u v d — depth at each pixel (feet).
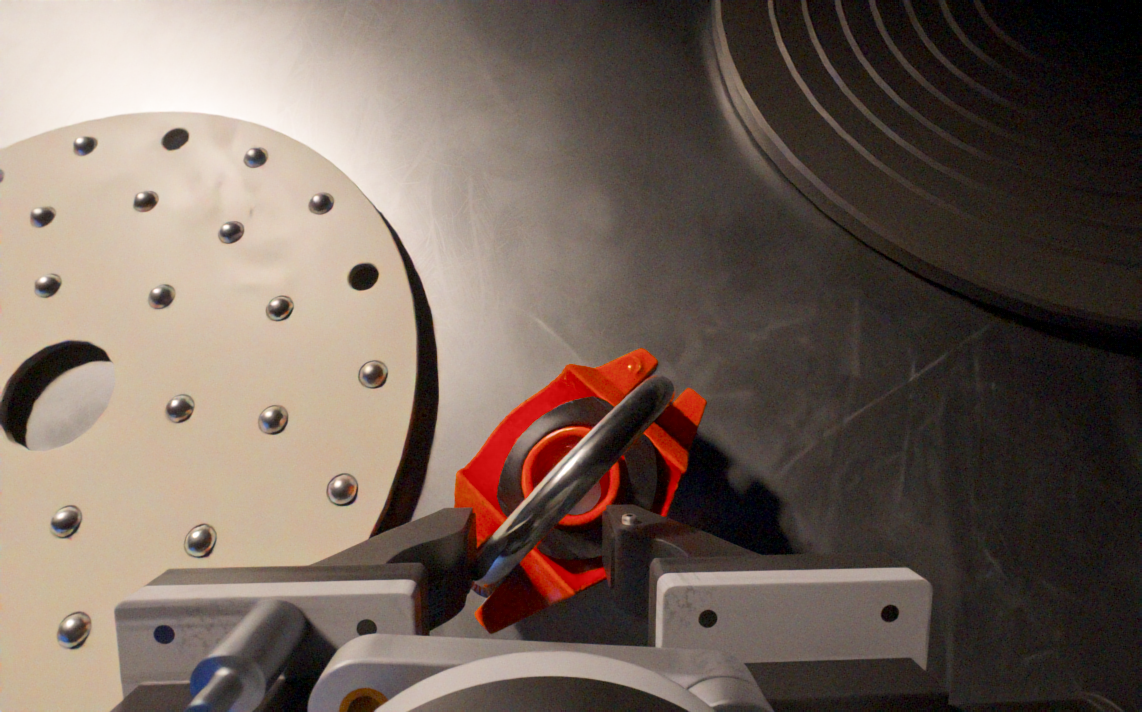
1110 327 0.655
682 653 0.220
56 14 1.009
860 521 0.623
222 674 0.213
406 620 0.259
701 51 0.881
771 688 0.252
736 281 0.736
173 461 0.669
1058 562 0.596
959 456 0.640
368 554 0.383
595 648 0.218
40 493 0.666
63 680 0.592
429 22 0.942
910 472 0.638
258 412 0.684
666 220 0.776
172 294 0.750
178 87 0.925
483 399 0.701
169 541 0.636
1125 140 0.728
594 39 0.904
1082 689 0.555
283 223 0.782
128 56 0.958
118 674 0.590
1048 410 0.652
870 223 0.712
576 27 0.916
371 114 0.878
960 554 0.605
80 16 1.003
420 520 0.465
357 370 0.696
